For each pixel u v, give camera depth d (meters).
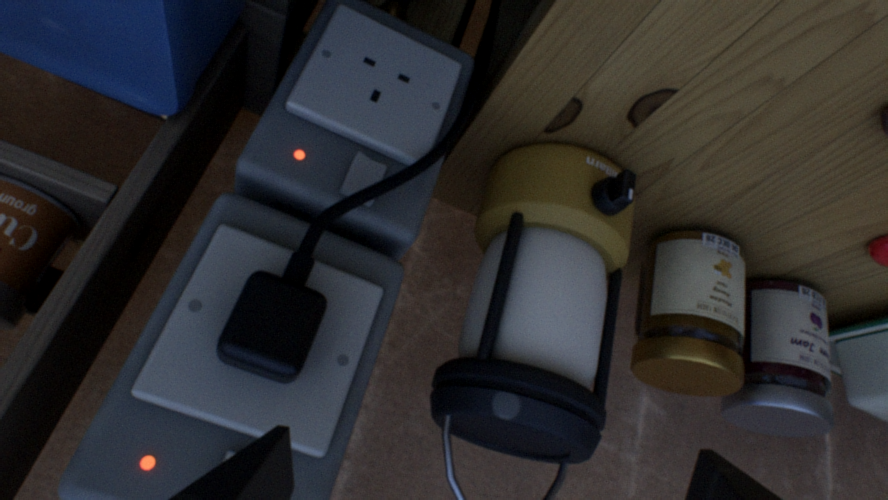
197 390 0.242
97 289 0.299
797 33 0.279
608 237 0.367
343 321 0.275
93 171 0.456
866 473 0.620
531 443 0.342
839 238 0.399
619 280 0.389
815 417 0.403
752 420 0.440
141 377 0.236
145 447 0.235
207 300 0.257
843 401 0.648
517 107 0.371
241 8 0.346
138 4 0.252
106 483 0.226
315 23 0.351
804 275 0.446
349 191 0.305
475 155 0.424
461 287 0.533
